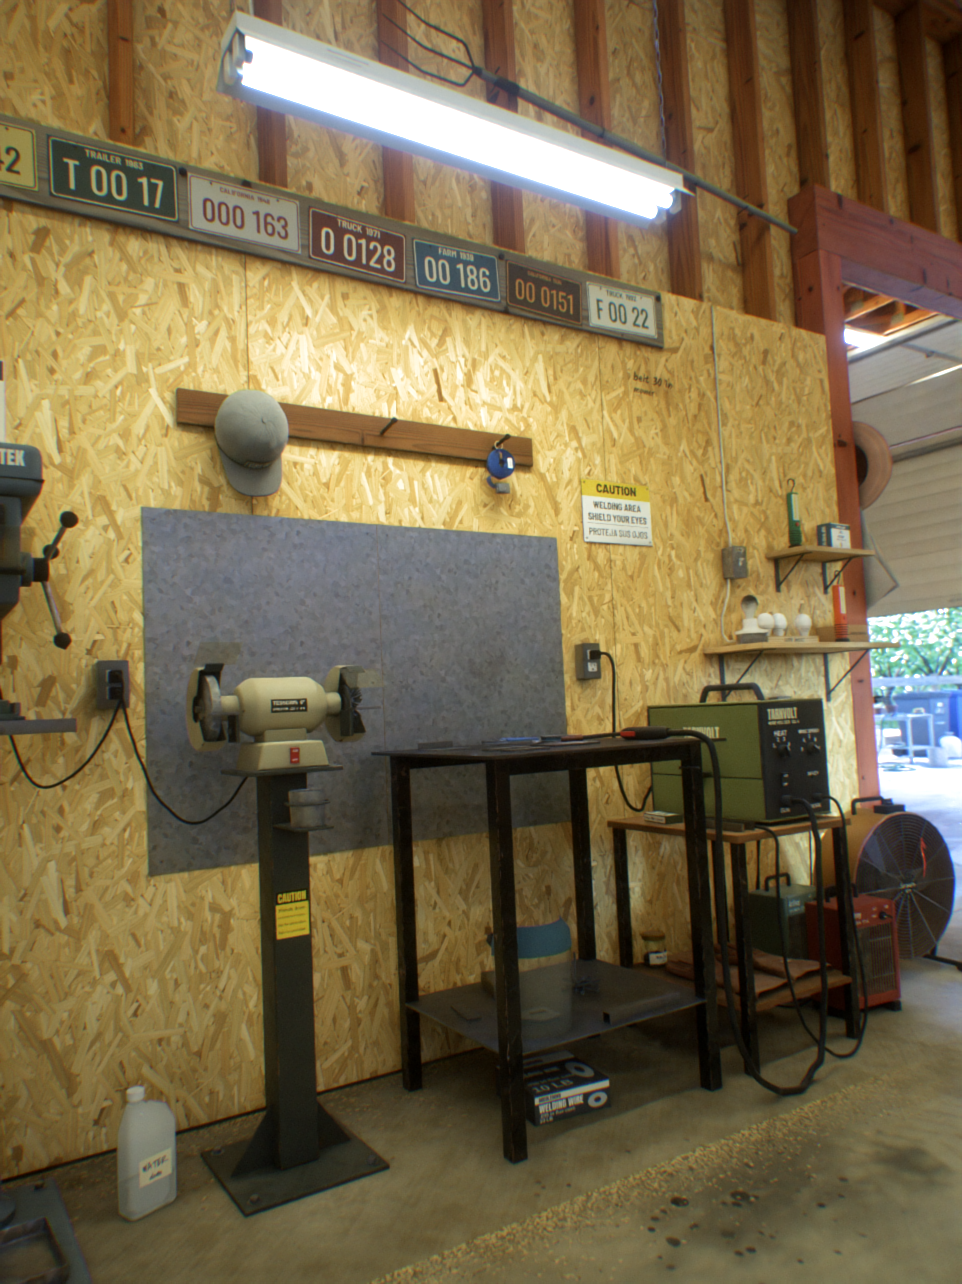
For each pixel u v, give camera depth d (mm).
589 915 2757
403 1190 1910
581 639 2996
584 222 3347
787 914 2994
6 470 1645
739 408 3494
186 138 2578
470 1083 2441
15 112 2345
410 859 2458
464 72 3115
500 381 2910
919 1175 1875
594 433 3100
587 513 3047
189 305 2398
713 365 3438
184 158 2570
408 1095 2382
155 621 2283
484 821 2739
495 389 2897
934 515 9736
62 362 2220
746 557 3445
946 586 9626
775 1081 2364
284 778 2070
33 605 2141
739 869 2436
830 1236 1678
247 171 2667
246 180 2512
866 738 3734
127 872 2201
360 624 2578
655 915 3063
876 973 2927
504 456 2818
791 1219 1739
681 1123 2154
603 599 3060
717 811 2279
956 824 6652
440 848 2656
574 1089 2223
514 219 3013
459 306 2851
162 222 2359
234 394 2321
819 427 3741
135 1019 2183
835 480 3768
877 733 12699
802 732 2667
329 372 2596
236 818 2348
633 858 3033
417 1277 1613
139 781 2233
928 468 9792
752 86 3733
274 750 2022
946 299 4397
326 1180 1945
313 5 2829
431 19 3061
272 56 1956
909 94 4475
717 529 3375
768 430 3573
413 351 2749
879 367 9001
